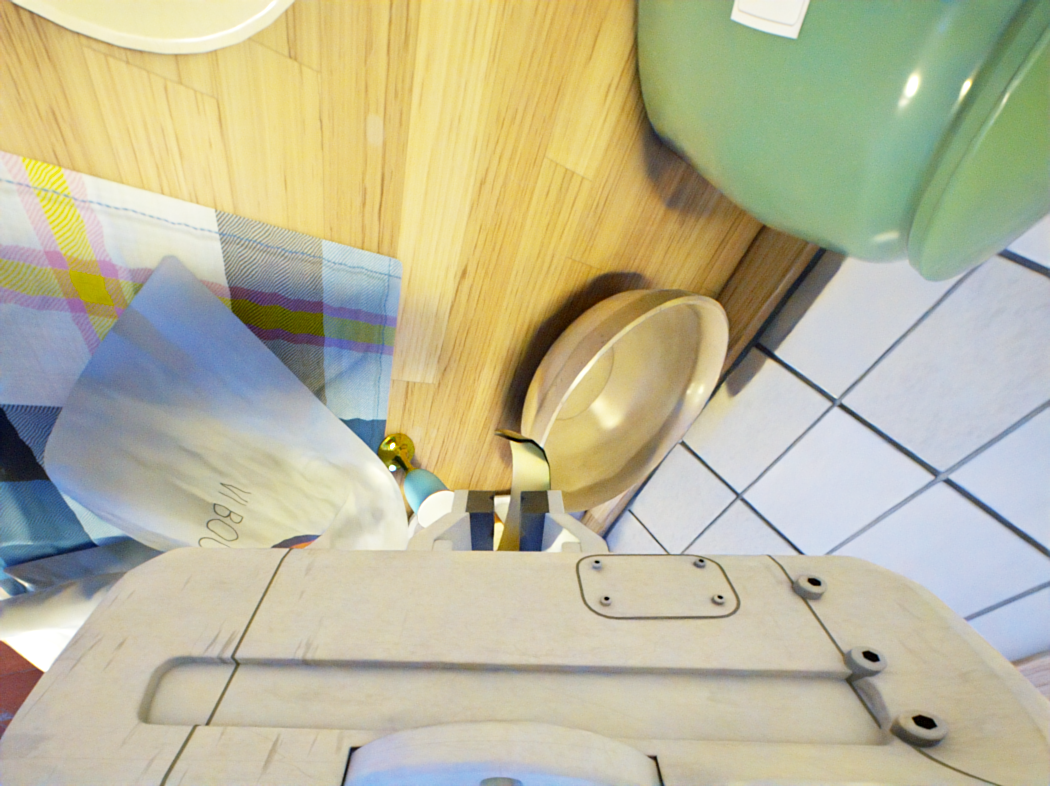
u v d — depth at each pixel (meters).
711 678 0.077
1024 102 0.120
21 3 0.116
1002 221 0.155
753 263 0.339
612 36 0.197
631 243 0.288
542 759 0.051
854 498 0.341
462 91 0.189
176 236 0.183
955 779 0.055
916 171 0.146
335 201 0.198
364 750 0.062
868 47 0.133
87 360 0.202
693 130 0.200
